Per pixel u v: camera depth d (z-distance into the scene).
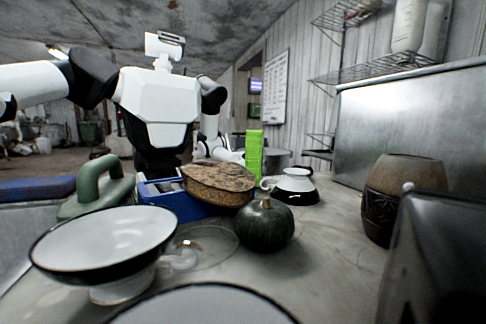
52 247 0.138
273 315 0.090
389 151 0.359
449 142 0.273
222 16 2.041
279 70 2.068
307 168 0.507
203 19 2.108
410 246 0.083
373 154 0.391
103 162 0.246
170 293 0.096
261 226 0.196
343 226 0.271
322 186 0.460
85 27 2.263
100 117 9.730
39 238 0.130
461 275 0.050
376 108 0.378
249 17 2.049
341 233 0.252
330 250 0.216
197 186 0.243
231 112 3.704
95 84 0.507
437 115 0.285
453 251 0.061
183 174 0.267
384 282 0.126
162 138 0.662
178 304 0.097
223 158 0.902
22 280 0.154
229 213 0.305
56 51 2.831
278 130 2.193
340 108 0.465
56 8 1.863
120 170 0.309
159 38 0.577
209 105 0.792
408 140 0.326
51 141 6.982
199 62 3.645
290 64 1.898
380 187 0.211
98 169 0.227
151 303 0.091
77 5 1.823
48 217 0.294
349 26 1.232
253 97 3.905
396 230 0.125
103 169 0.240
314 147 1.647
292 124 1.935
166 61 0.623
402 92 0.330
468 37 0.716
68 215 0.186
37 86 0.396
